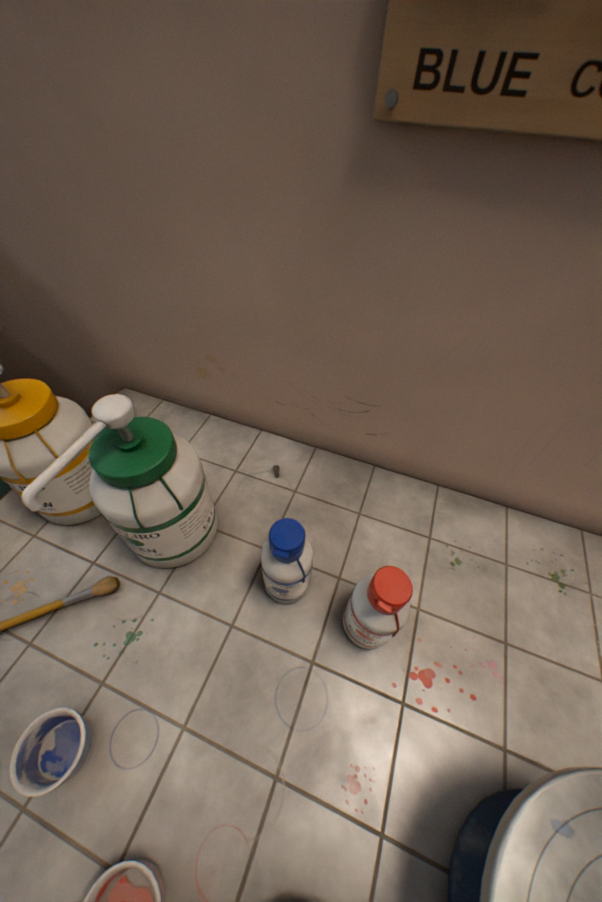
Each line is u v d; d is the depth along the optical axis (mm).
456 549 471
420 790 320
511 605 426
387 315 375
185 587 431
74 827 301
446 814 311
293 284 390
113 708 354
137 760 329
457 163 269
